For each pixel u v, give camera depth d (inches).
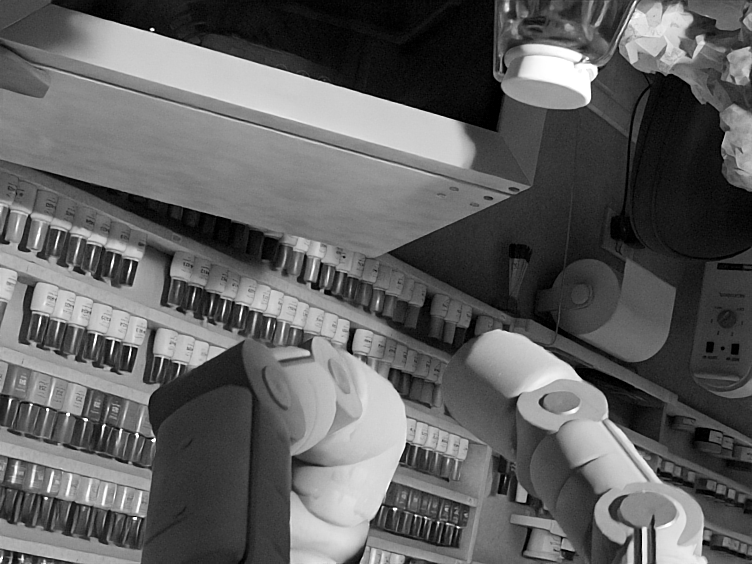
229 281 98.34
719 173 74.26
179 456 9.20
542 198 132.23
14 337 87.67
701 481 155.90
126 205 93.97
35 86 55.95
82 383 88.02
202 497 8.75
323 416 10.71
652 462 144.59
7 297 84.05
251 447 9.17
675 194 70.04
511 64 16.94
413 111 56.65
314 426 10.60
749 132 41.68
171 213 93.91
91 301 88.80
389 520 113.44
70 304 87.53
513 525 131.12
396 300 112.17
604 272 130.12
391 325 115.81
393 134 56.33
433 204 62.81
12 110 61.35
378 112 56.26
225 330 101.47
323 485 11.64
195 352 96.27
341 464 11.63
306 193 65.08
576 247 137.17
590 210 138.81
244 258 102.58
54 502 90.61
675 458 147.80
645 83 144.17
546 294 131.76
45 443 89.85
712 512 161.69
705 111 70.51
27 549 85.43
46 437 86.79
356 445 11.49
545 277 133.26
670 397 143.58
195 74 54.48
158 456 9.40
